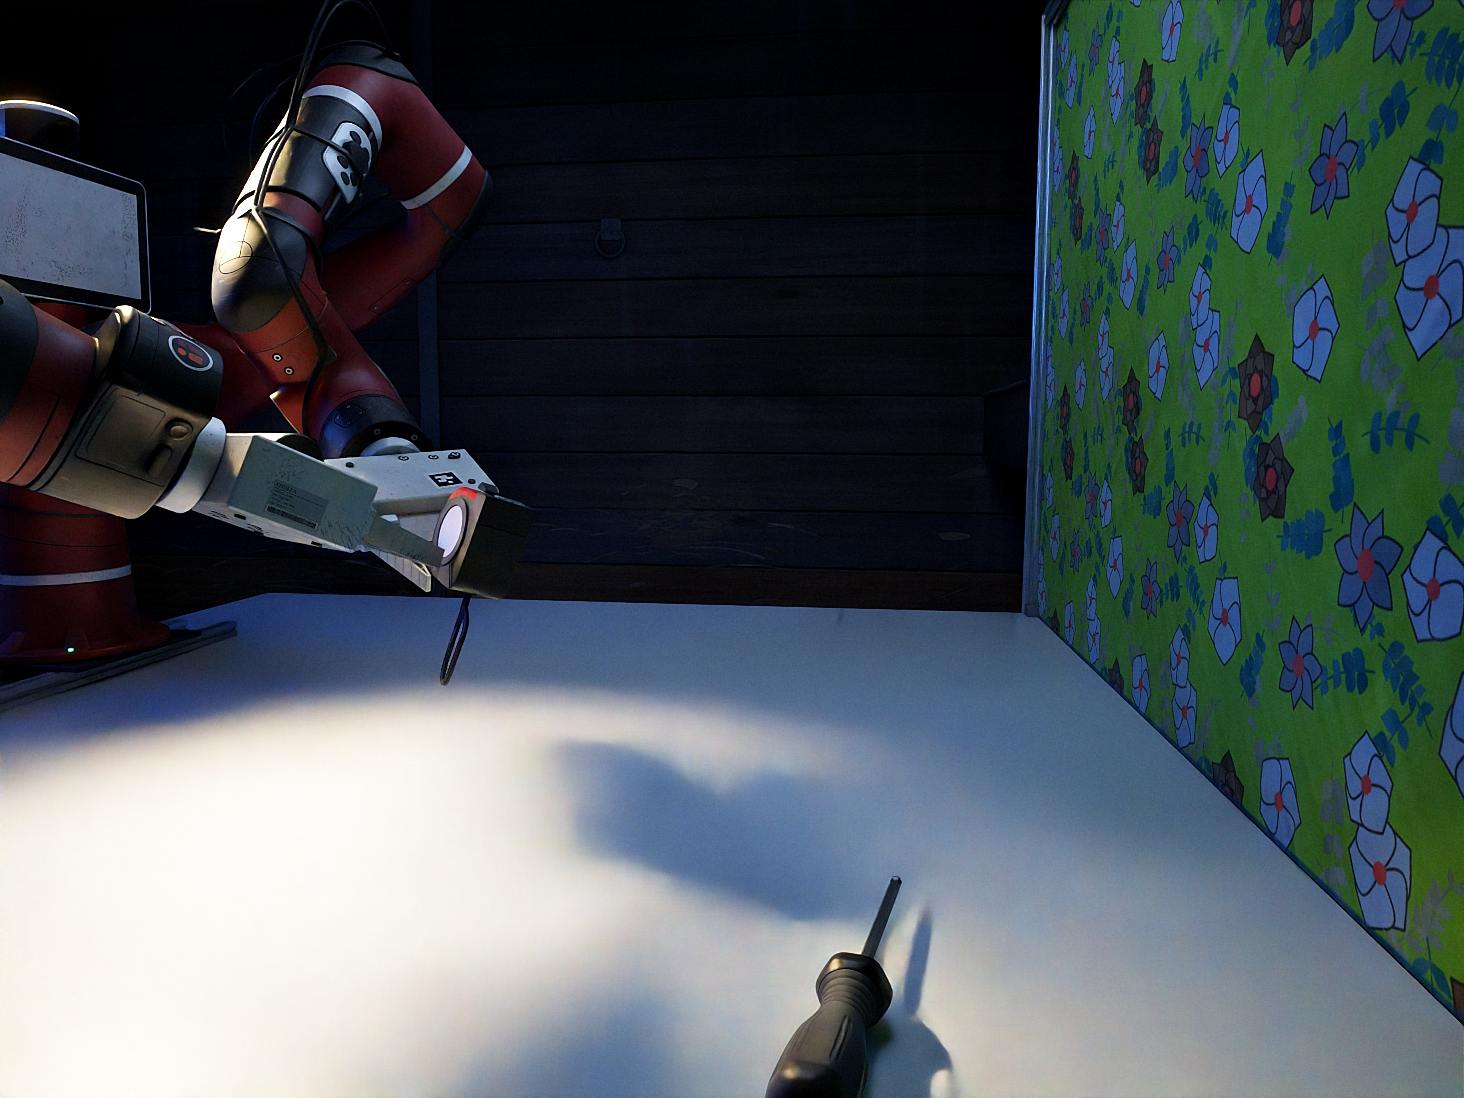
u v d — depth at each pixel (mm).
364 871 586
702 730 880
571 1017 439
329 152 868
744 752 819
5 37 2407
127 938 501
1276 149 647
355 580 2465
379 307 1174
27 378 422
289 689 1010
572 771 769
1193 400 806
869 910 543
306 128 876
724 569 2349
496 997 454
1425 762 467
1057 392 1345
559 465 2367
